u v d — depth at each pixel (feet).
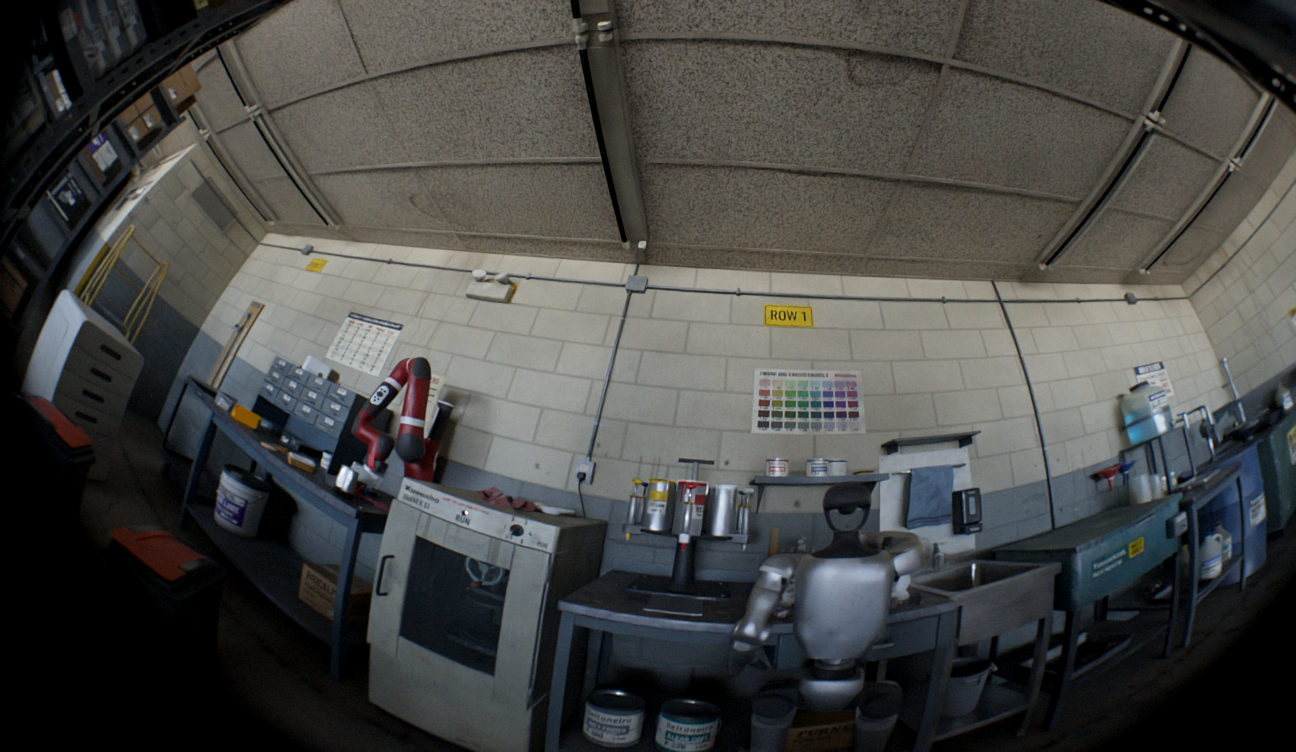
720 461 4.793
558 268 7.400
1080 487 3.540
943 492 3.915
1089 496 3.355
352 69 4.134
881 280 7.065
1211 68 2.083
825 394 5.462
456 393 5.400
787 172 5.381
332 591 1.726
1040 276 6.656
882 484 4.342
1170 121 3.143
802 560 1.957
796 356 5.993
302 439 4.148
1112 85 3.170
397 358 5.768
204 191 5.621
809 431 5.045
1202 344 4.723
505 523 2.559
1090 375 5.042
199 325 5.396
